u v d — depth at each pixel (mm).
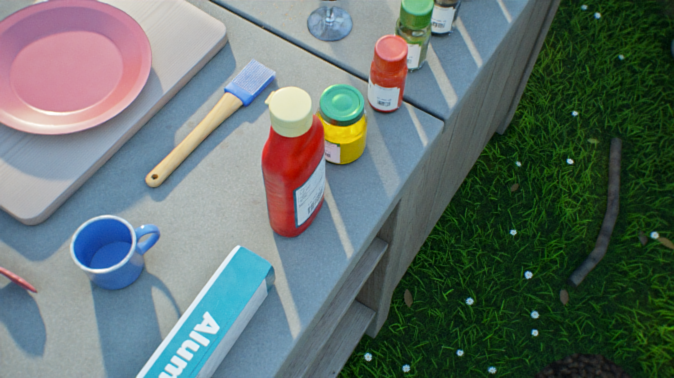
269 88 925
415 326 1668
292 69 940
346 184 861
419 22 862
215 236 827
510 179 1850
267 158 701
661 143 1906
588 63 2022
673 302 1713
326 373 1449
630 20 2110
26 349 765
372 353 1643
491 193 1841
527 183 1856
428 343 1656
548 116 1928
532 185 1853
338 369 1453
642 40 2076
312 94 922
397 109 913
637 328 1669
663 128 1938
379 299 1448
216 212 841
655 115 1958
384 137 893
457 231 1789
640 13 2122
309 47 958
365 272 1195
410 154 882
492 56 967
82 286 797
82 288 796
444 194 1561
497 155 1894
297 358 1127
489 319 1662
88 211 840
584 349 1657
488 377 1622
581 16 2112
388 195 855
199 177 863
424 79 934
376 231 860
